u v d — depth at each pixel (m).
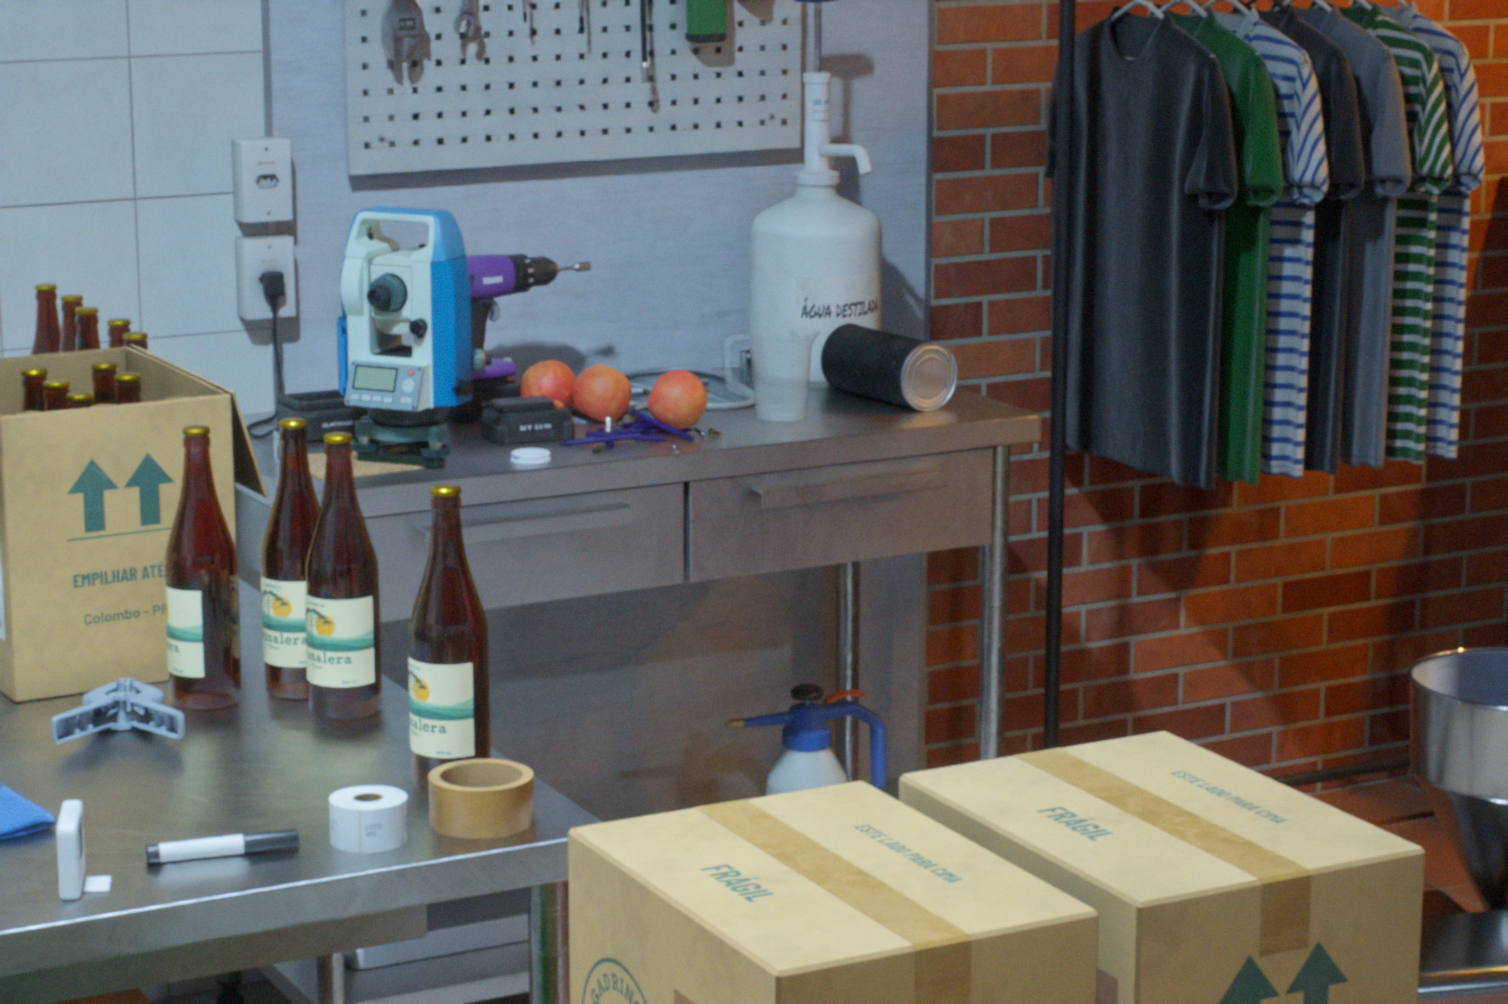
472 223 4.841
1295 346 5.019
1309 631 5.739
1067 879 2.289
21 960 2.719
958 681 5.412
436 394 4.324
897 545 4.662
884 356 4.744
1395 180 4.998
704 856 2.305
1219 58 4.932
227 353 4.703
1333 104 4.940
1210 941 2.246
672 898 2.222
